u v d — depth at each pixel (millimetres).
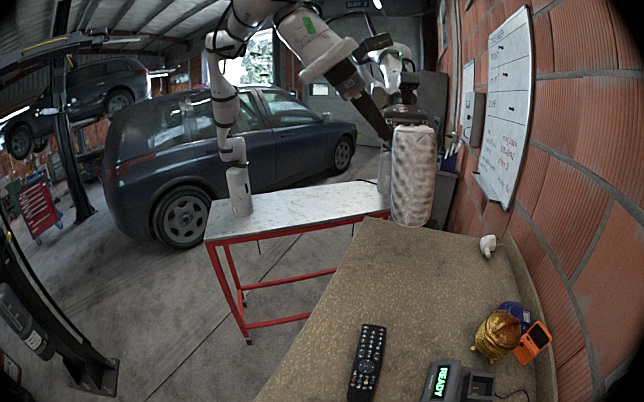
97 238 1978
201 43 6494
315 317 464
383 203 1011
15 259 292
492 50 776
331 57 246
